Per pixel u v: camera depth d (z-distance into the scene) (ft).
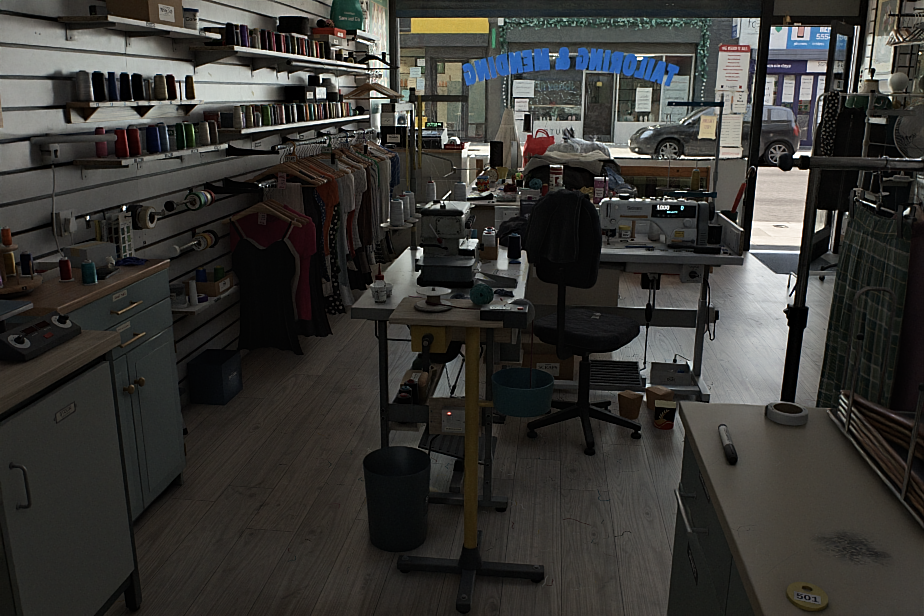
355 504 9.580
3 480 5.512
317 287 14.878
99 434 6.721
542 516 9.334
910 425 4.225
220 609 7.590
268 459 10.737
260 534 8.904
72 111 9.205
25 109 8.516
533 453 10.976
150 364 8.951
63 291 7.746
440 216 9.639
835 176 19.097
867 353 5.583
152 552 8.523
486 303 7.554
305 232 13.618
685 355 15.139
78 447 6.416
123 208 10.490
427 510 8.721
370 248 18.690
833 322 6.304
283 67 16.140
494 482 10.149
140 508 8.833
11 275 7.791
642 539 8.853
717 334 16.480
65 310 7.273
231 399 12.828
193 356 12.793
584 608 7.651
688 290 20.180
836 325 6.286
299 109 15.593
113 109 10.076
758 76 23.915
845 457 4.277
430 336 7.135
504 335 8.888
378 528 8.547
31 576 5.849
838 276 6.226
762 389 13.401
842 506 3.762
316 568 8.274
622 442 11.336
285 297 13.397
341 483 10.094
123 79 10.052
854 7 23.213
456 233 9.660
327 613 7.552
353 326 16.890
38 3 8.575
